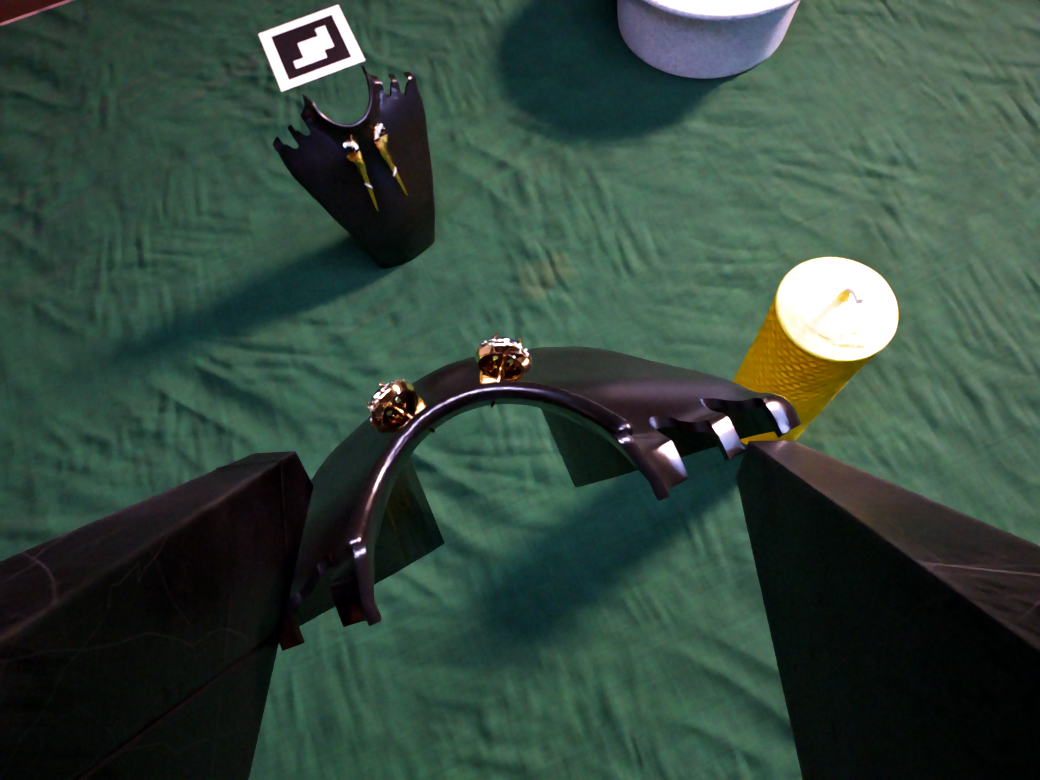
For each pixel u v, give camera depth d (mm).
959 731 53
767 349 374
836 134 558
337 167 455
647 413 115
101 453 499
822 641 79
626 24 589
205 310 538
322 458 486
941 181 535
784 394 388
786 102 574
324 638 441
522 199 556
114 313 543
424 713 420
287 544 106
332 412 499
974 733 51
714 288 514
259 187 579
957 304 496
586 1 633
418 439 112
